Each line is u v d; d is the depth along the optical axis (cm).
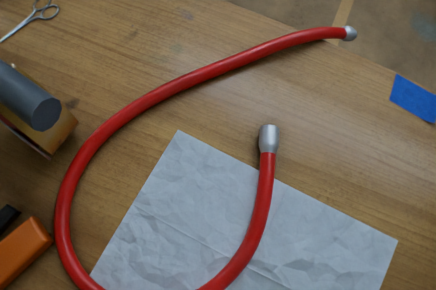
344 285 36.4
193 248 37.9
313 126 43.2
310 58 46.8
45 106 26.5
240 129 43.0
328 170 41.2
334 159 41.7
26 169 40.8
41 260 37.0
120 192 40.0
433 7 166.6
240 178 40.8
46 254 37.3
